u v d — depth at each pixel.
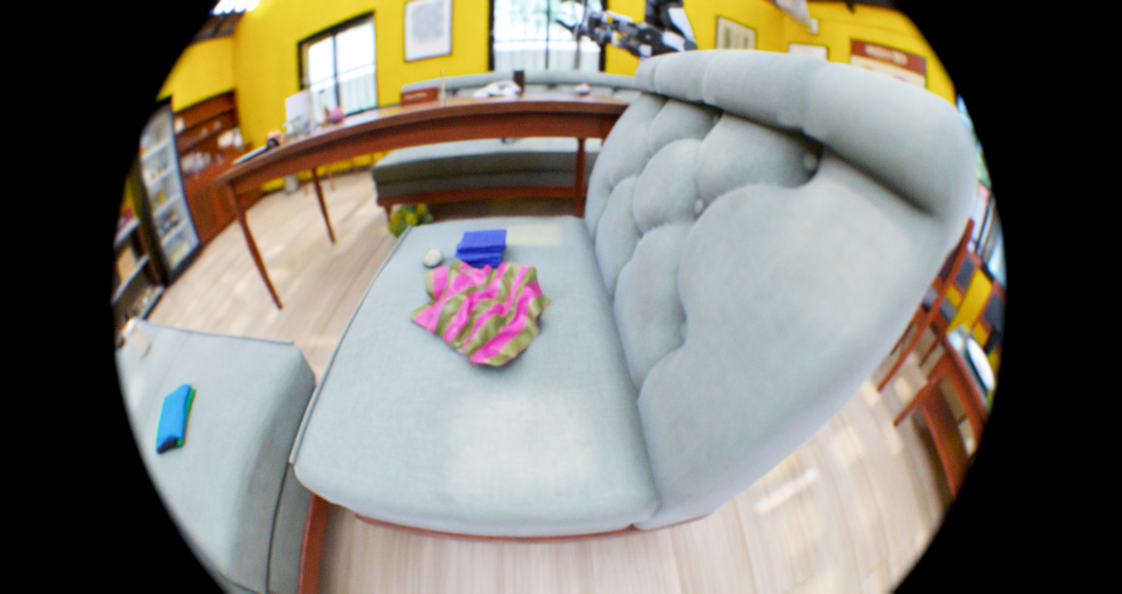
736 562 0.473
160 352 0.328
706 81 0.343
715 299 0.280
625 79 1.881
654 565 0.509
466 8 2.033
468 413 0.399
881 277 0.129
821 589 0.305
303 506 0.376
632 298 0.475
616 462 0.354
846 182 0.169
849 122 0.141
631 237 0.564
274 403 0.382
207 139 1.587
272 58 1.730
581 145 1.444
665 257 0.394
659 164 0.461
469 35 2.236
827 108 0.160
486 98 0.881
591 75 1.865
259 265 0.969
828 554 0.389
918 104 0.066
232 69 1.504
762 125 0.280
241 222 0.821
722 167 0.322
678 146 0.432
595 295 0.616
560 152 1.638
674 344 0.389
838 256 0.166
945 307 0.670
